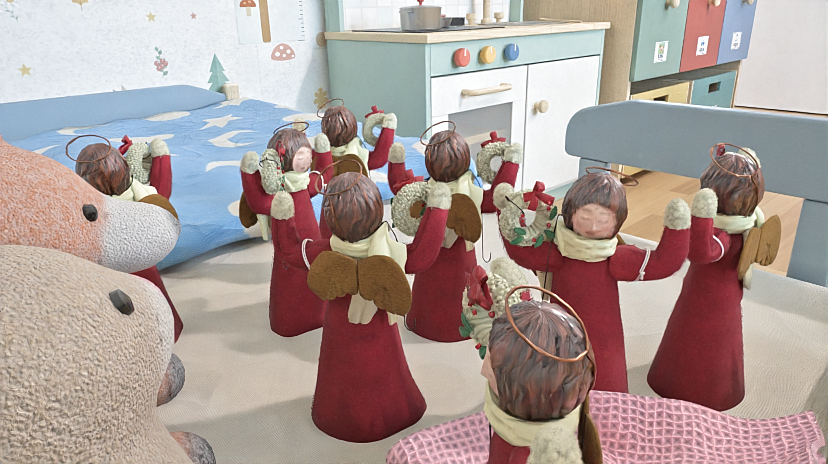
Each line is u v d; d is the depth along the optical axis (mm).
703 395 380
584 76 1697
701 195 328
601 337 340
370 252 329
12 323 149
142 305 190
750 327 477
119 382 168
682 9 1846
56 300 160
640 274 326
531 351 174
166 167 463
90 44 1137
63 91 1125
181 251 583
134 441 175
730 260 363
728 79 2309
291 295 480
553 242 344
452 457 327
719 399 380
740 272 351
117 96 1166
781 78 3122
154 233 308
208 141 935
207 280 585
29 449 147
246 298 547
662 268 322
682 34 1889
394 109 1365
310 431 374
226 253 649
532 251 341
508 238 330
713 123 593
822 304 505
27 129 1075
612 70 1781
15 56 1059
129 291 189
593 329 338
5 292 154
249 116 1104
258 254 644
